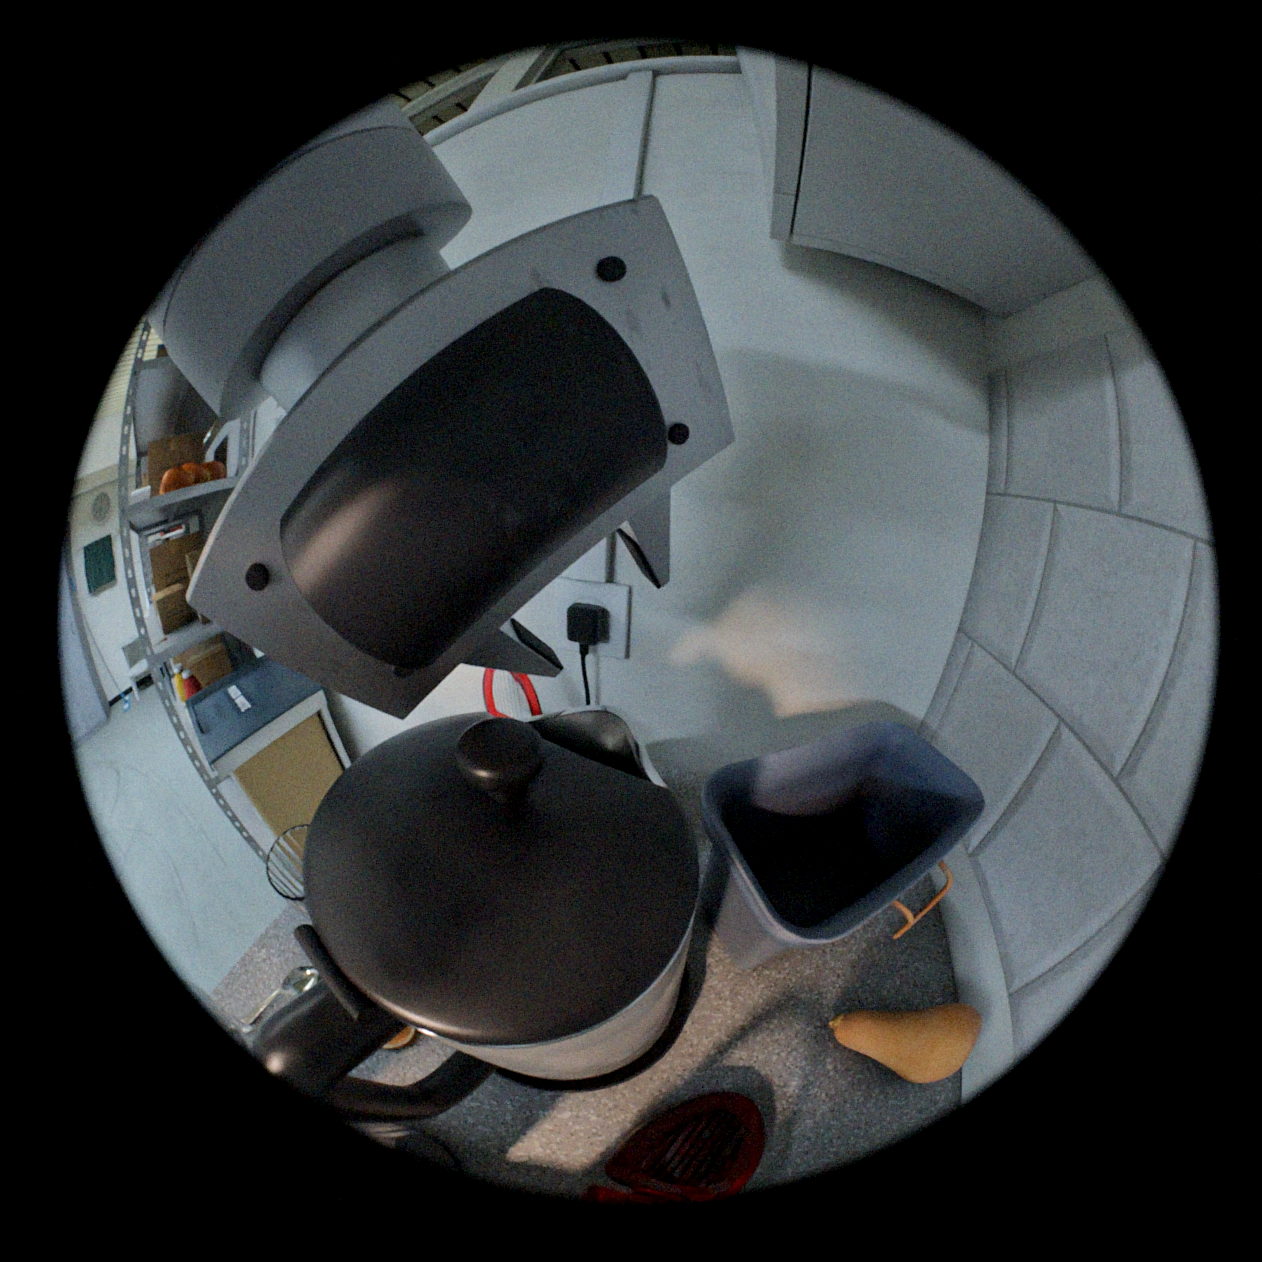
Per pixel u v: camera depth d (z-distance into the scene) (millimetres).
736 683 377
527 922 54
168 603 358
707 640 369
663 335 64
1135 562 54
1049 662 143
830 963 164
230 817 444
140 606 217
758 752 401
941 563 274
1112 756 60
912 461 252
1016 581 192
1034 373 114
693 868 75
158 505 233
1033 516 163
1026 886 91
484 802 83
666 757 436
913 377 220
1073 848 65
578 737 149
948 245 85
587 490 59
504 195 214
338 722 705
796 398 266
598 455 54
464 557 52
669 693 402
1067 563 125
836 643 334
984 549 241
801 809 238
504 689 467
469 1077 54
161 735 698
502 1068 79
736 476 307
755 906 132
